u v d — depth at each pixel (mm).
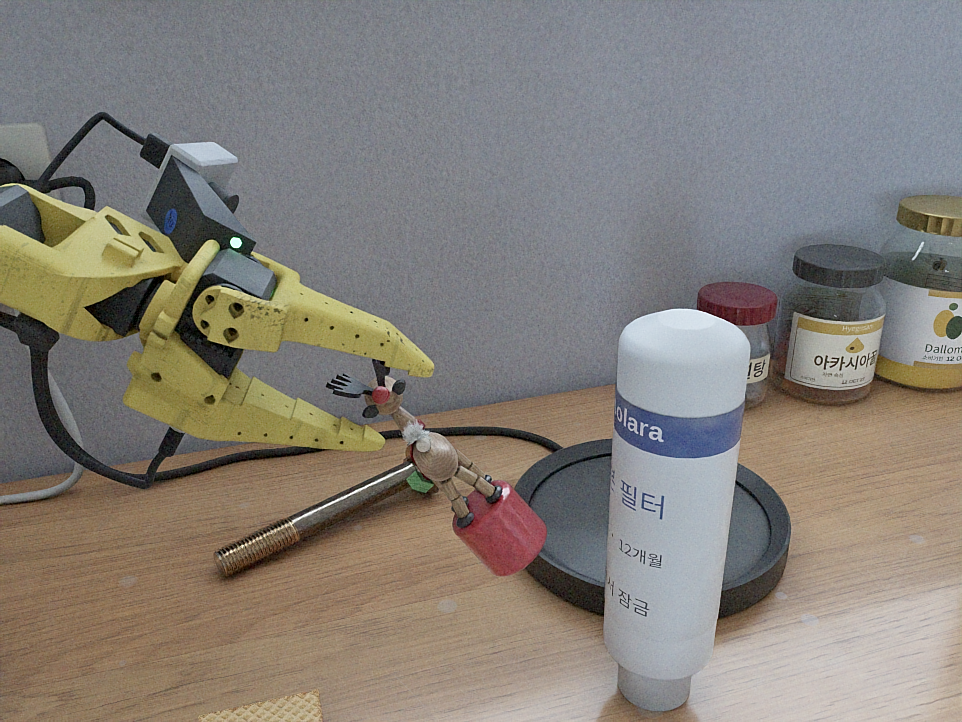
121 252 303
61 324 295
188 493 623
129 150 588
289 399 349
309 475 643
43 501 617
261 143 613
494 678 455
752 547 528
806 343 717
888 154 786
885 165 790
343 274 671
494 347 738
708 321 360
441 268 694
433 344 719
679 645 403
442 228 681
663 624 397
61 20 546
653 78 686
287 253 651
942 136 797
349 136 630
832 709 432
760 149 742
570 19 646
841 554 546
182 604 513
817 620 491
